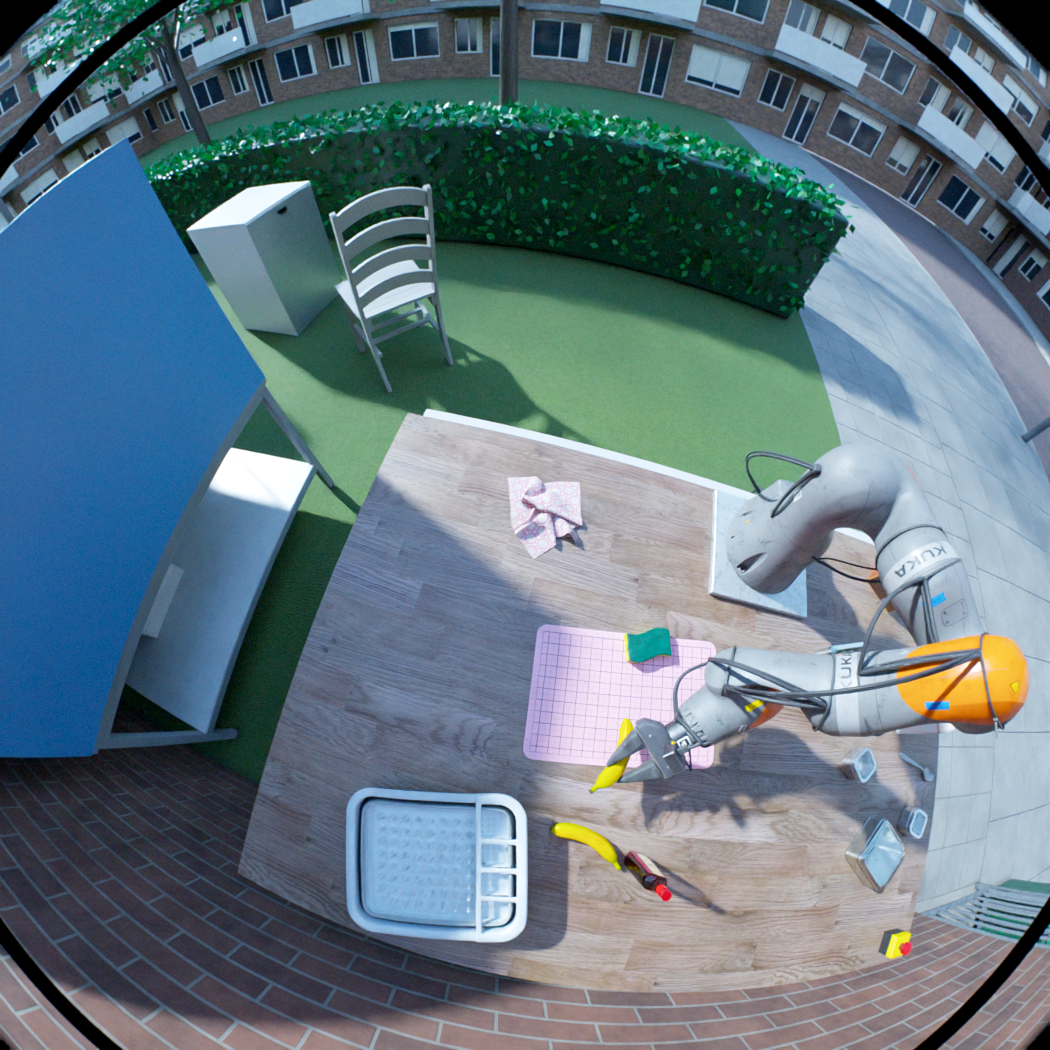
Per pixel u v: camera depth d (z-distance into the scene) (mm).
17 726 414
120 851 498
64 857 362
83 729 601
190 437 862
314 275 2082
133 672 1152
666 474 1018
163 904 437
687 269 2458
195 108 4115
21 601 446
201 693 1155
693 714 603
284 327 2154
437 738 748
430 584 874
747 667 504
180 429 820
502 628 843
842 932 546
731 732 574
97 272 443
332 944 566
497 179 2146
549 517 922
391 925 540
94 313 477
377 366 1891
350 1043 325
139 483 729
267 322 2143
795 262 2080
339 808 677
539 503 921
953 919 887
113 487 655
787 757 737
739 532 883
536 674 804
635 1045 407
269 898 633
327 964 500
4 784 382
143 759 949
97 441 584
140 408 678
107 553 667
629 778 634
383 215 2452
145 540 781
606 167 1921
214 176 2077
